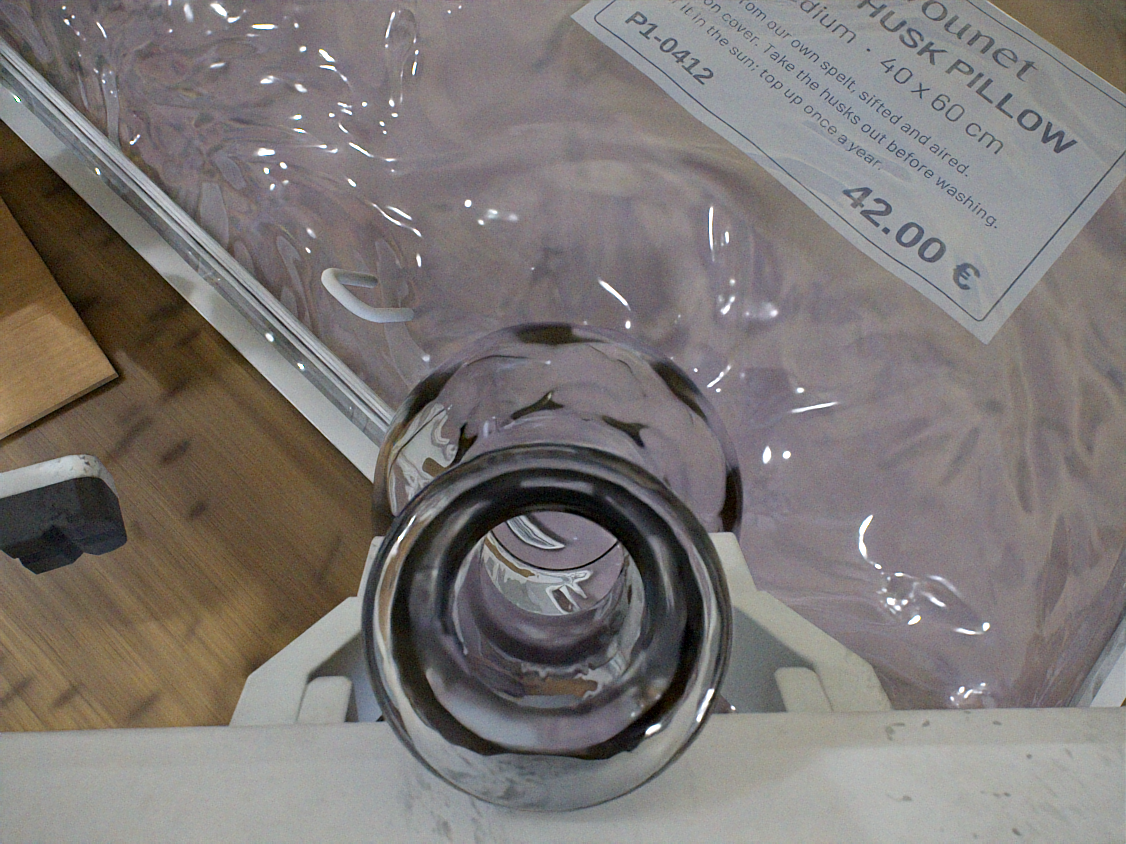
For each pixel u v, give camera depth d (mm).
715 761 85
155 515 353
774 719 92
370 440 369
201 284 389
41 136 410
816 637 113
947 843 78
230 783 82
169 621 338
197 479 361
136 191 398
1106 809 82
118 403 370
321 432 373
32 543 147
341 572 352
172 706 326
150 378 376
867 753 87
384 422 378
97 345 375
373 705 121
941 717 92
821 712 94
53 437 361
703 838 78
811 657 110
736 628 121
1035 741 89
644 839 78
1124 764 87
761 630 116
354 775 83
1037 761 87
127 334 383
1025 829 80
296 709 100
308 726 90
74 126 408
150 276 395
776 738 89
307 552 354
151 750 86
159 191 391
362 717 119
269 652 337
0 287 380
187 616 339
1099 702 359
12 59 413
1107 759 87
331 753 85
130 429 366
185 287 388
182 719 325
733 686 126
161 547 349
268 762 84
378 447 368
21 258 387
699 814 80
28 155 413
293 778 83
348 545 357
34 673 326
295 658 108
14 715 319
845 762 86
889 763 86
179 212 388
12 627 331
